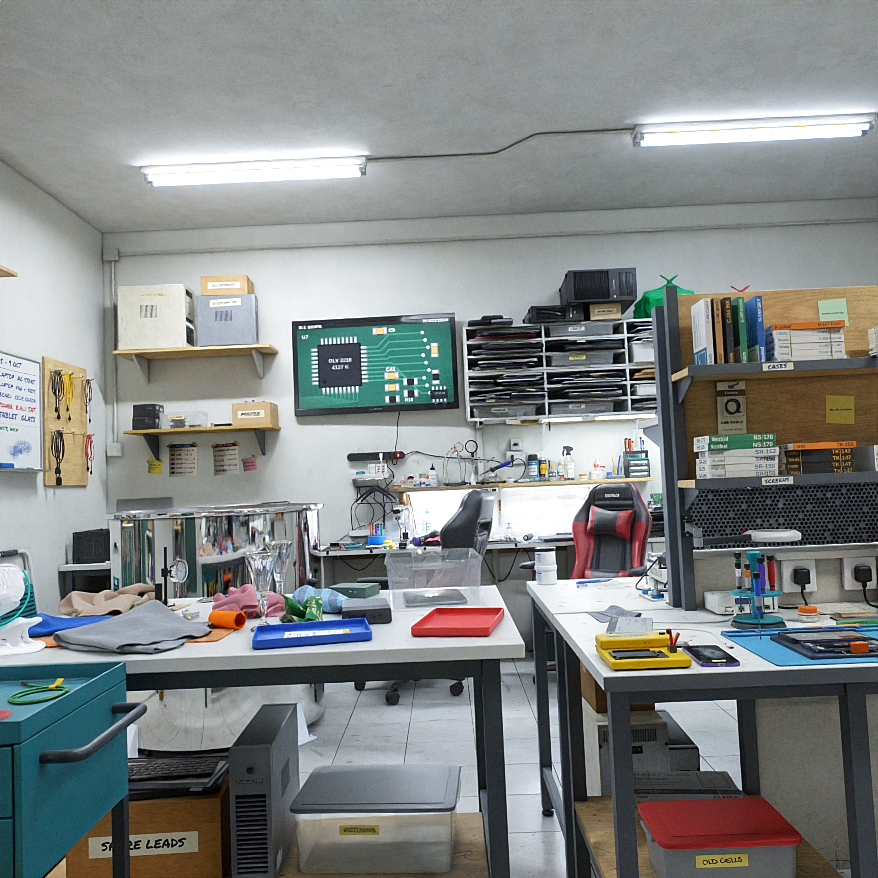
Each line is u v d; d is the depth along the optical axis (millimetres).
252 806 1855
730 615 1912
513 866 2267
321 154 4174
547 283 5211
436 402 5094
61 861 2033
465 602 2135
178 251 5234
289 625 1831
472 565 4115
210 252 5248
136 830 1891
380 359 5130
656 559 2442
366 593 2332
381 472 5026
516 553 5075
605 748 2188
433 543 4716
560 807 2274
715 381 2054
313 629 1838
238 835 1848
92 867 1882
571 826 2045
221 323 4984
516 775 2962
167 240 5260
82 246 4967
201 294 4990
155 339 4996
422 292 5218
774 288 5189
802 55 3379
